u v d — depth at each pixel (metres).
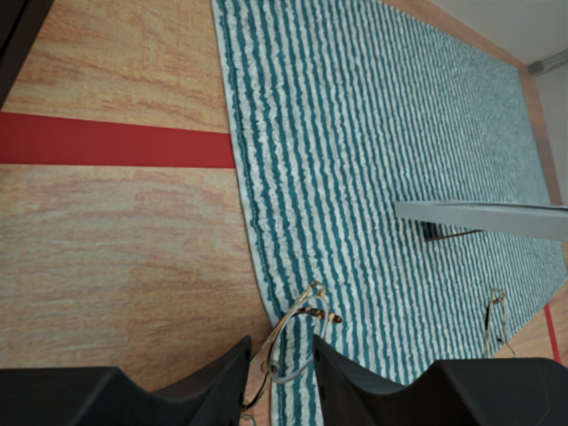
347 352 0.166
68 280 0.103
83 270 0.105
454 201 0.228
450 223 0.167
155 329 0.116
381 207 0.203
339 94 0.195
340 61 0.201
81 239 0.106
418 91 0.256
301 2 0.187
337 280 0.170
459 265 0.252
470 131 0.306
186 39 0.142
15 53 0.098
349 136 0.194
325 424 0.098
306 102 0.176
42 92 0.106
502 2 0.322
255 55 0.160
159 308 0.118
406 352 0.195
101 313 0.107
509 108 0.389
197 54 0.144
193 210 0.131
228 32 0.152
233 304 0.136
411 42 0.262
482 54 0.360
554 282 0.389
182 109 0.135
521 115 0.414
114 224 0.113
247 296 0.140
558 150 0.482
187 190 0.131
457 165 0.278
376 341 0.181
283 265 0.150
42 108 0.106
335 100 0.192
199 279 0.128
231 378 0.086
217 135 0.143
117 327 0.109
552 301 0.384
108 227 0.112
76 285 0.104
